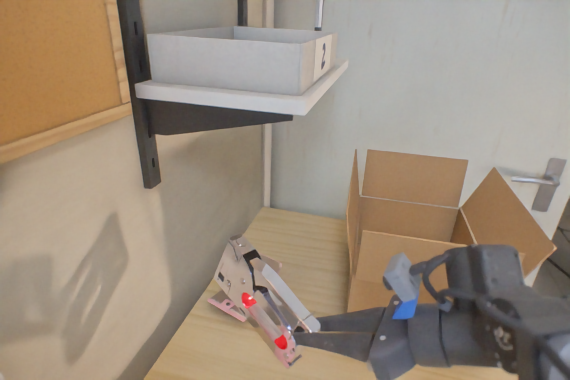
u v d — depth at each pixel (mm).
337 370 640
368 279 633
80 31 427
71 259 480
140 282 641
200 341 683
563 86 966
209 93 503
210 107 534
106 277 553
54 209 443
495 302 297
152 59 530
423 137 1122
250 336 698
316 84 579
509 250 340
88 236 504
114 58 483
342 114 1165
